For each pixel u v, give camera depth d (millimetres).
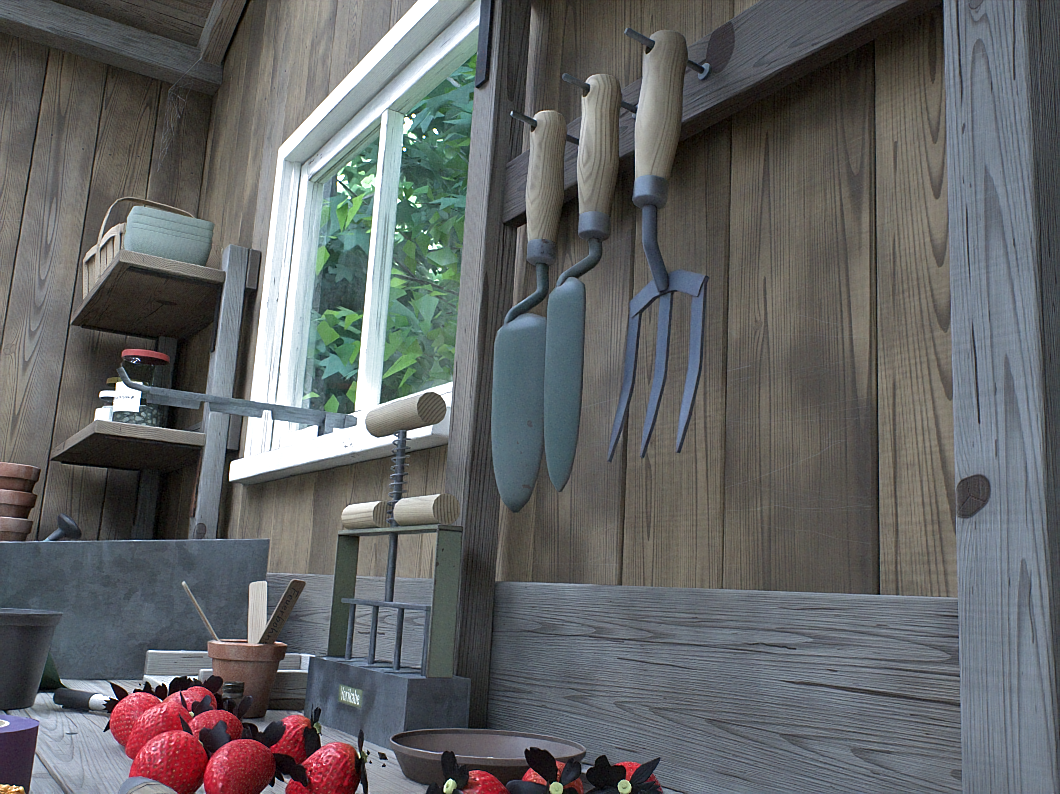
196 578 1196
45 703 902
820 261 643
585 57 932
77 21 2144
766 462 657
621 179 851
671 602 683
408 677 764
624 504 784
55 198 2139
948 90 508
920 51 600
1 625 842
